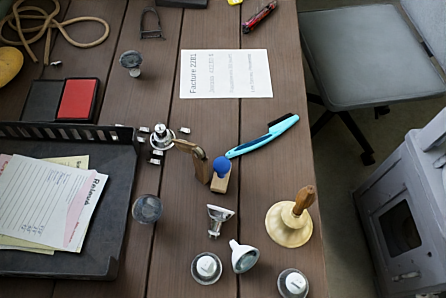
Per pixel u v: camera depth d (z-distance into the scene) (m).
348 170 1.483
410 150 0.997
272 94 0.733
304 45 1.227
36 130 0.671
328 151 1.527
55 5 0.853
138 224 0.585
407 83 1.133
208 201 0.609
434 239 0.912
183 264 0.554
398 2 2.055
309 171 0.645
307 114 0.710
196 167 0.588
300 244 0.571
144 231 0.579
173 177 0.630
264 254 0.566
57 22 0.798
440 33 1.139
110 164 0.635
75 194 0.596
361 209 1.329
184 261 0.557
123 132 0.620
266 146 0.669
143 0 0.872
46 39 0.785
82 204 0.586
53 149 0.647
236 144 0.669
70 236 0.559
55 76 0.740
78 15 0.838
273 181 0.632
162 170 0.644
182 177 0.631
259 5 0.876
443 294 1.234
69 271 0.540
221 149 0.663
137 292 0.532
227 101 0.721
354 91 1.109
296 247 0.573
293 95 0.734
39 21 0.823
